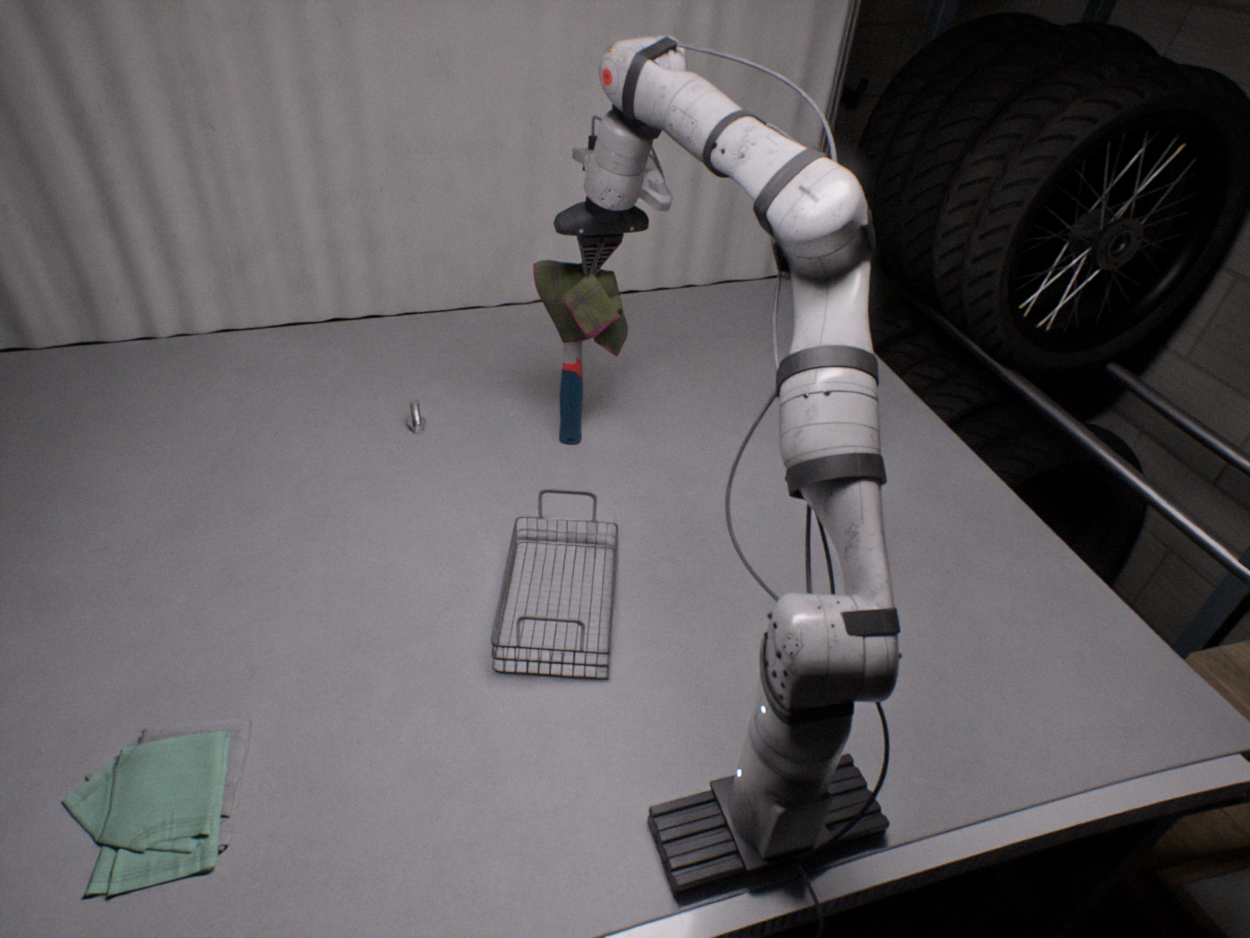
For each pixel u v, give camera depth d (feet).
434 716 3.432
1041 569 4.275
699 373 5.491
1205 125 5.138
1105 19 6.451
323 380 5.192
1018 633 3.943
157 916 2.822
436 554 4.119
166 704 3.415
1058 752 3.472
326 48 4.737
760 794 2.787
